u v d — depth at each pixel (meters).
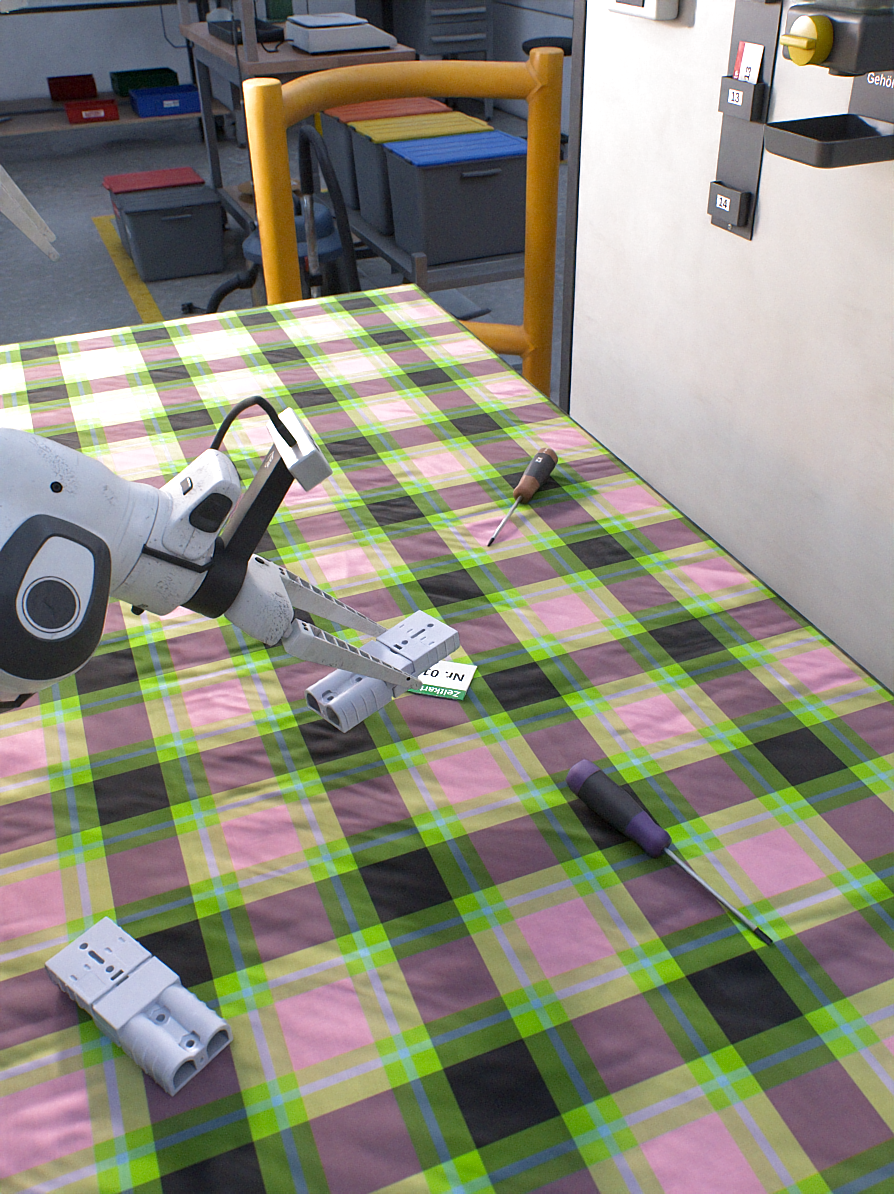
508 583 1.177
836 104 1.321
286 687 1.037
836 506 1.497
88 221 5.346
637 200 1.786
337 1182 0.646
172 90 6.743
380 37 3.862
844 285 1.382
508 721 0.988
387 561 1.220
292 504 1.334
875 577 1.456
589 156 1.896
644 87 1.692
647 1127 0.669
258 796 0.916
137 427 1.529
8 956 0.786
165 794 0.920
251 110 2.210
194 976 0.768
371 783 0.926
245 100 2.211
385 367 1.691
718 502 1.771
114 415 1.565
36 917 0.815
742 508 1.711
